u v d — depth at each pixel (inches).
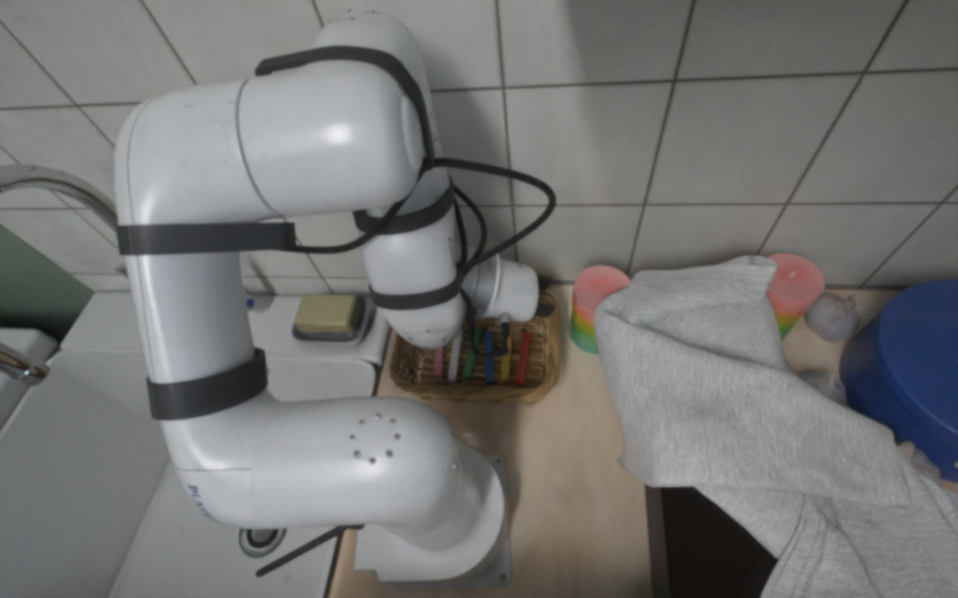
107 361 30.15
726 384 17.31
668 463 16.28
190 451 10.81
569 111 17.48
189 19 15.95
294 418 11.56
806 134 17.33
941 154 17.49
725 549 15.04
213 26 16.08
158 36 16.57
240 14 15.65
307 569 32.19
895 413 18.65
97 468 31.82
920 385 17.82
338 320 26.07
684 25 14.62
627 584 18.21
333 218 23.76
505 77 16.62
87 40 16.96
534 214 22.16
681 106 16.88
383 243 14.55
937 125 16.55
